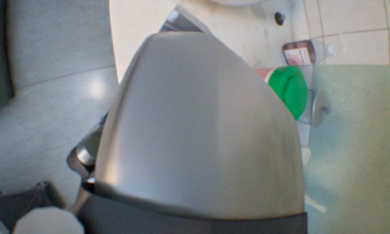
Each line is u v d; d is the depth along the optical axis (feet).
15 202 2.140
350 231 1.008
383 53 0.684
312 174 1.603
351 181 1.095
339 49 0.920
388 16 0.547
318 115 1.108
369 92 0.886
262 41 1.299
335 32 1.046
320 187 1.484
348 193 1.116
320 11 1.109
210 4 1.041
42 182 2.903
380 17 0.612
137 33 0.890
